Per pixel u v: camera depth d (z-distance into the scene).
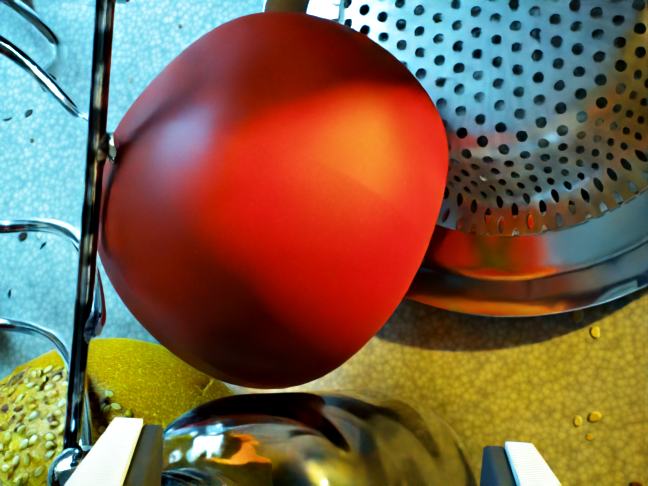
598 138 0.252
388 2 0.246
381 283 0.201
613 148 0.240
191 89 0.204
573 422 0.242
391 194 0.199
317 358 0.205
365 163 0.198
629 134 0.239
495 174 0.241
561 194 0.247
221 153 0.194
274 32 0.210
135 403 0.246
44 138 0.299
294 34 0.209
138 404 0.246
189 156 0.196
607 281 0.243
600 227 0.247
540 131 0.230
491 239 0.254
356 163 0.197
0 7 0.311
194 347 0.207
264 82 0.201
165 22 0.293
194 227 0.194
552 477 0.115
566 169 0.240
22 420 0.248
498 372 0.249
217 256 0.194
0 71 0.307
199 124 0.198
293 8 0.281
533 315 0.246
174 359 0.257
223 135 0.196
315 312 0.198
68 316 0.287
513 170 0.239
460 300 0.252
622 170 0.244
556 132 0.230
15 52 0.253
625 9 0.229
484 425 0.248
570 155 0.236
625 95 0.230
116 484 0.107
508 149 0.258
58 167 0.296
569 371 0.244
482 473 0.122
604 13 0.230
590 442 0.240
